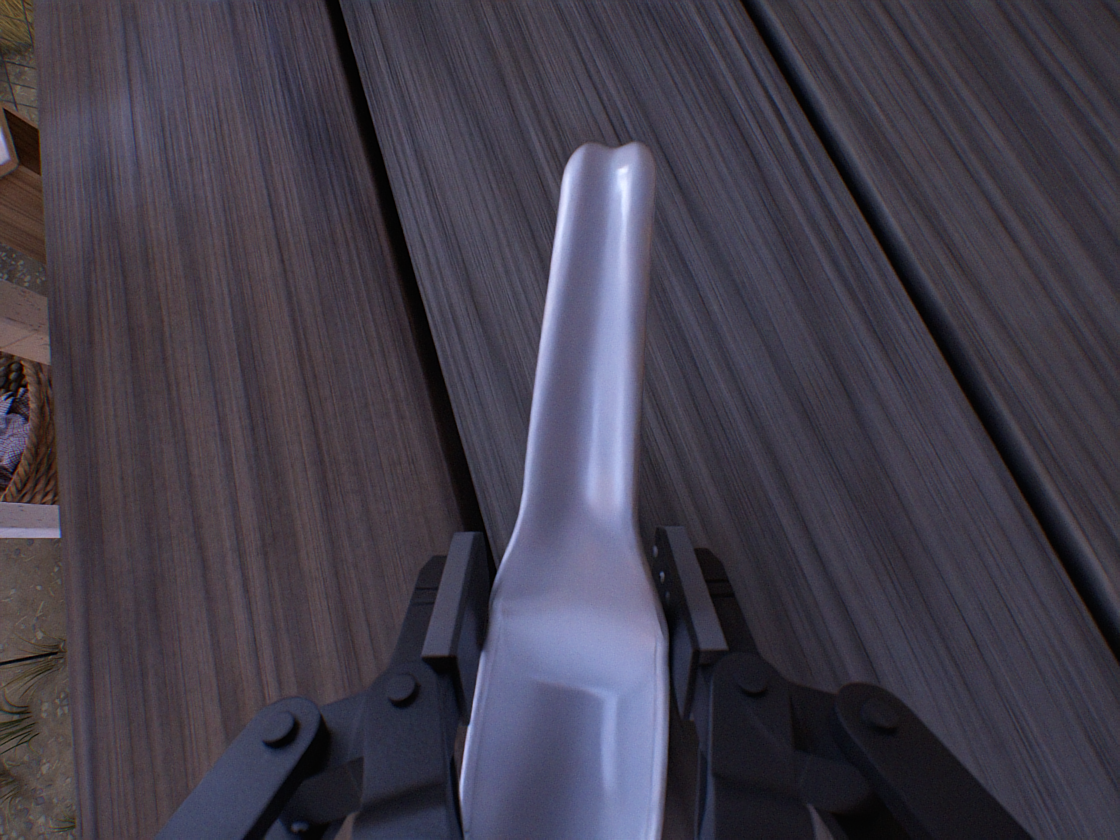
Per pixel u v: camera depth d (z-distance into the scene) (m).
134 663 0.159
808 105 0.171
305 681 0.149
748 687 0.082
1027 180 0.148
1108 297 0.137
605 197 0.097
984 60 0.158
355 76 0.212
